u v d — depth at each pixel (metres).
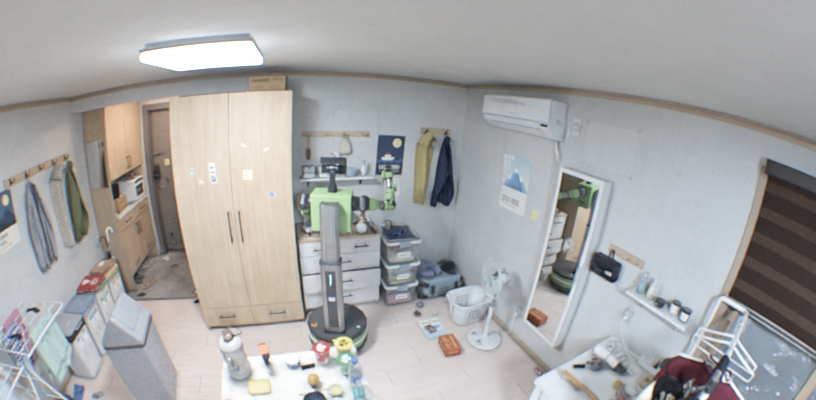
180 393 1.626
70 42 0.400
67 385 1.063
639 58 0.757
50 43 0.322
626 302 1.718
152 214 3.207
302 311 2.724
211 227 2.129
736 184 1.025
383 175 2.704
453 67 1.931
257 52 1.133
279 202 2.324
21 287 0.816
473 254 3.448
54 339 0.875
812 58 0.182
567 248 2.072
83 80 0.990
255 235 2.317
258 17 0.742
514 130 2.571
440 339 2.680
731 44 0.360
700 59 0.534
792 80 0.308
